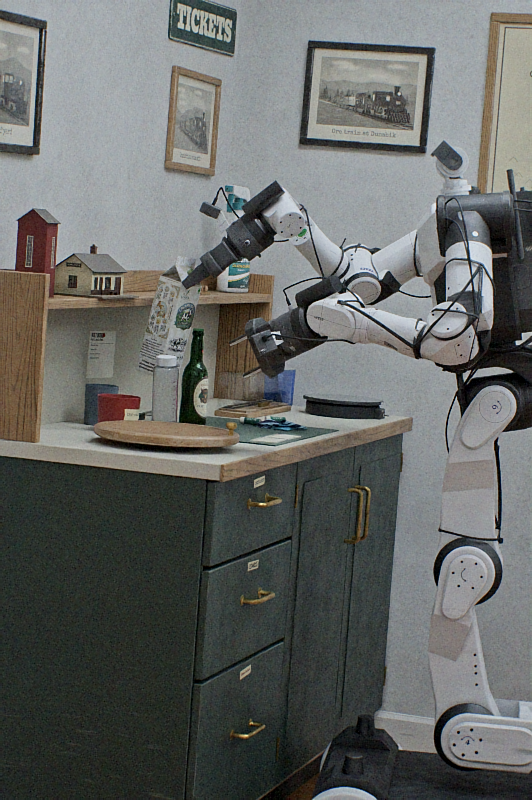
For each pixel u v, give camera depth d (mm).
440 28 5207
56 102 4364
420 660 5311
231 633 4099
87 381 4591
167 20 4905
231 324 5351
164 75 4920
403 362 5284
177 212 5085
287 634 4454
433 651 4331
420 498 5288
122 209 4756
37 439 4039
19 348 4035
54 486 4033
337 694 4877
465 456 4267
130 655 4001
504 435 5210
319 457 4555
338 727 4913
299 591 4498
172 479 3953
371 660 5132
